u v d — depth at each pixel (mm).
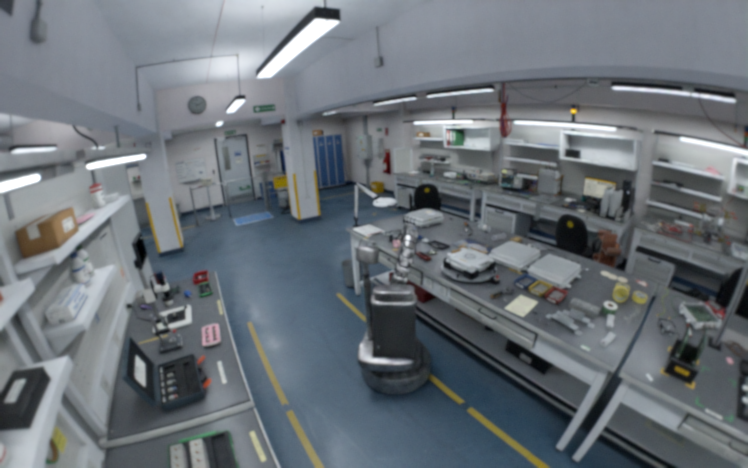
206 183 6741
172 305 1833
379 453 1617
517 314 1592
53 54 734
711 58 714
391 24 2732
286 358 2522
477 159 5682
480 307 1832
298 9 2243
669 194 2793
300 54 3857
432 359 2436
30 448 271
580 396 1599
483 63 2015
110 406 952
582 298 1644
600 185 3513
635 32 1029
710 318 1090
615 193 2958
